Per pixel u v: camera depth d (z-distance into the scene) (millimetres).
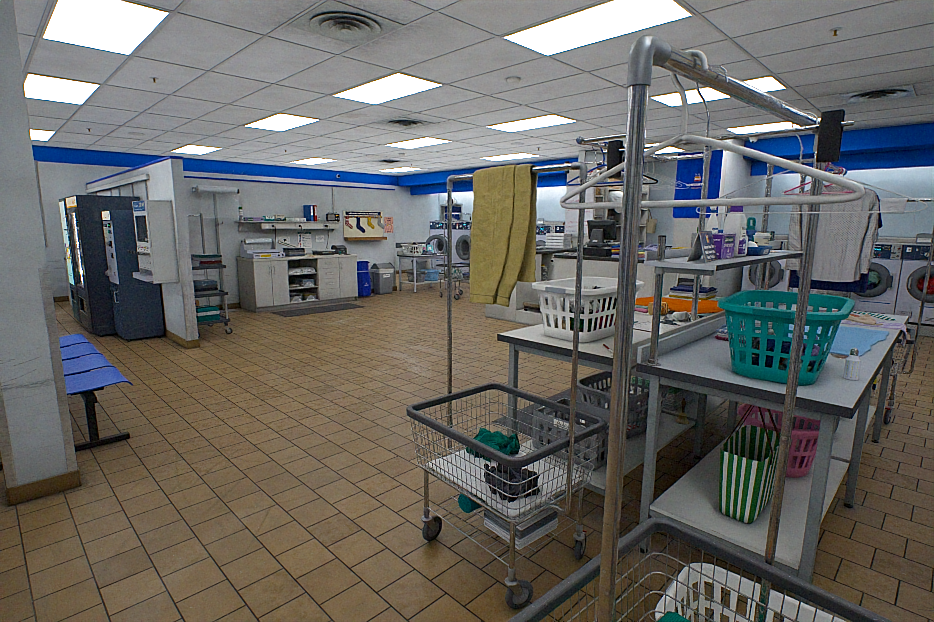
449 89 5127
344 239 10054
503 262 1999
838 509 2624
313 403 4151
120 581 2067
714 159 7364
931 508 2629
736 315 1908
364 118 6566
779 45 3786
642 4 3095
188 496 2723
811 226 1064
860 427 2561
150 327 6385
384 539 2366
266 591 2022
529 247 1962
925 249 6709
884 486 2856
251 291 8343
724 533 2013
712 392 1969
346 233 10079
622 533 2420
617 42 3766
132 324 6239
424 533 2312
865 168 7373
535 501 1965
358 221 10214
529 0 3068
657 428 2175
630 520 2528
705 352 2322
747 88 736
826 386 1835
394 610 1929
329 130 7423
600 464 2550
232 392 4406
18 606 1921
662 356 2248
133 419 3783
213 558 2219
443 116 6424
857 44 3737
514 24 3441
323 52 4024
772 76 4551
